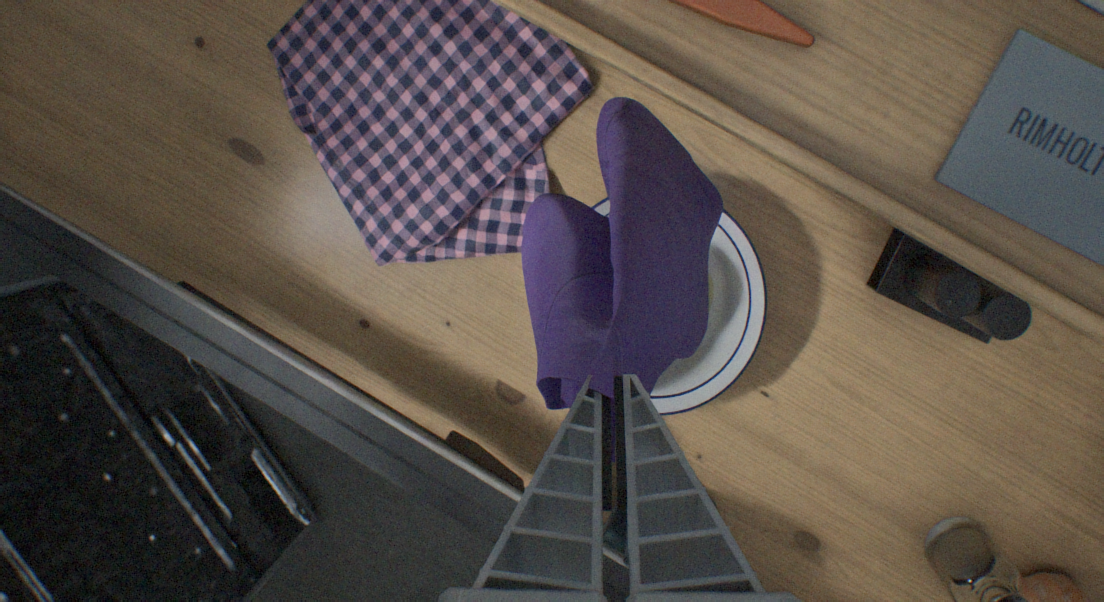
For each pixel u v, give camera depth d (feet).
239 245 2.222
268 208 2.184
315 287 2.204
